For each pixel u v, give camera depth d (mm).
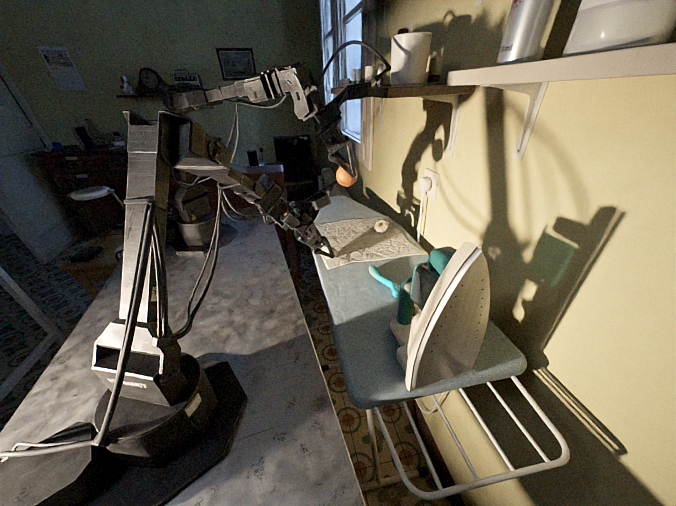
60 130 2741
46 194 2706
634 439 398
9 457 359
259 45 2681
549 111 443
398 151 1016
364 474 1093
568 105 415
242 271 753
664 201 329
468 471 852
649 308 356
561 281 461
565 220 440
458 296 345
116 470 361
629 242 365
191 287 701
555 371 498
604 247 393
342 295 668
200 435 382
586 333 434
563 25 411
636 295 367
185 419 356
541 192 473
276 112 3004
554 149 442
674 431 354
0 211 2294
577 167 413
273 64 2778
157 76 2569
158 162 330
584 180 406
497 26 520
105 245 1506
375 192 1344
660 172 329
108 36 2467
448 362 425
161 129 326
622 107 355
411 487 361
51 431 416
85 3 2349
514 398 608
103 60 2538
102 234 1626
